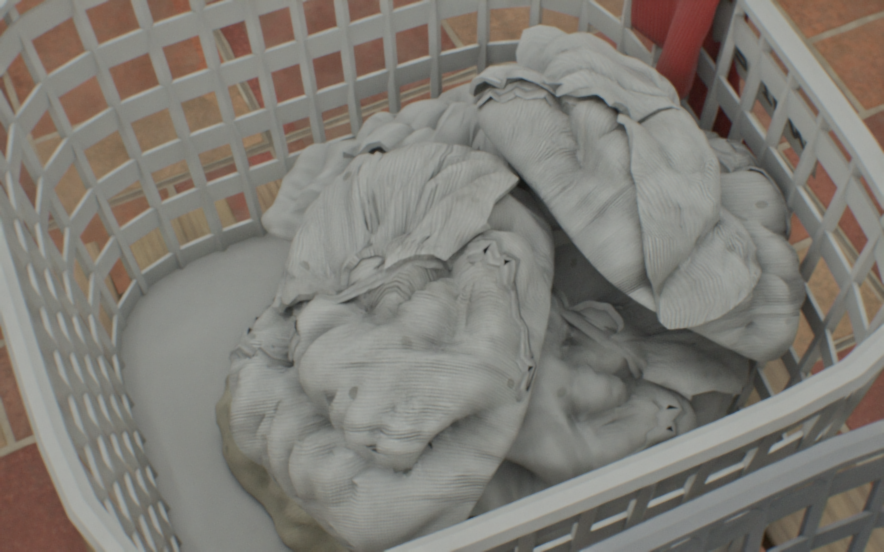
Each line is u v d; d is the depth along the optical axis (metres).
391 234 0.735
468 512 0.686
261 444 0.703
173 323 0.956
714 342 0.785
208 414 0.918
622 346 0.767
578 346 0.774
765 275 0.745
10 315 0.647
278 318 0.745
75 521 0.594
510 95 0.755
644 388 0.778
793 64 0.725
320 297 0.714
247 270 0.979
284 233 0.835
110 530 0.587
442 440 0.692
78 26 0.812
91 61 0.831
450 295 0.703
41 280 0.758
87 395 0.752
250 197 0.963
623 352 0.768
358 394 0.673
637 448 0.767
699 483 0.647
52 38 1.606
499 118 0.757
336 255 0.740
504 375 0.696
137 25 1.614
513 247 0.712
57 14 0.797
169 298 0.967
